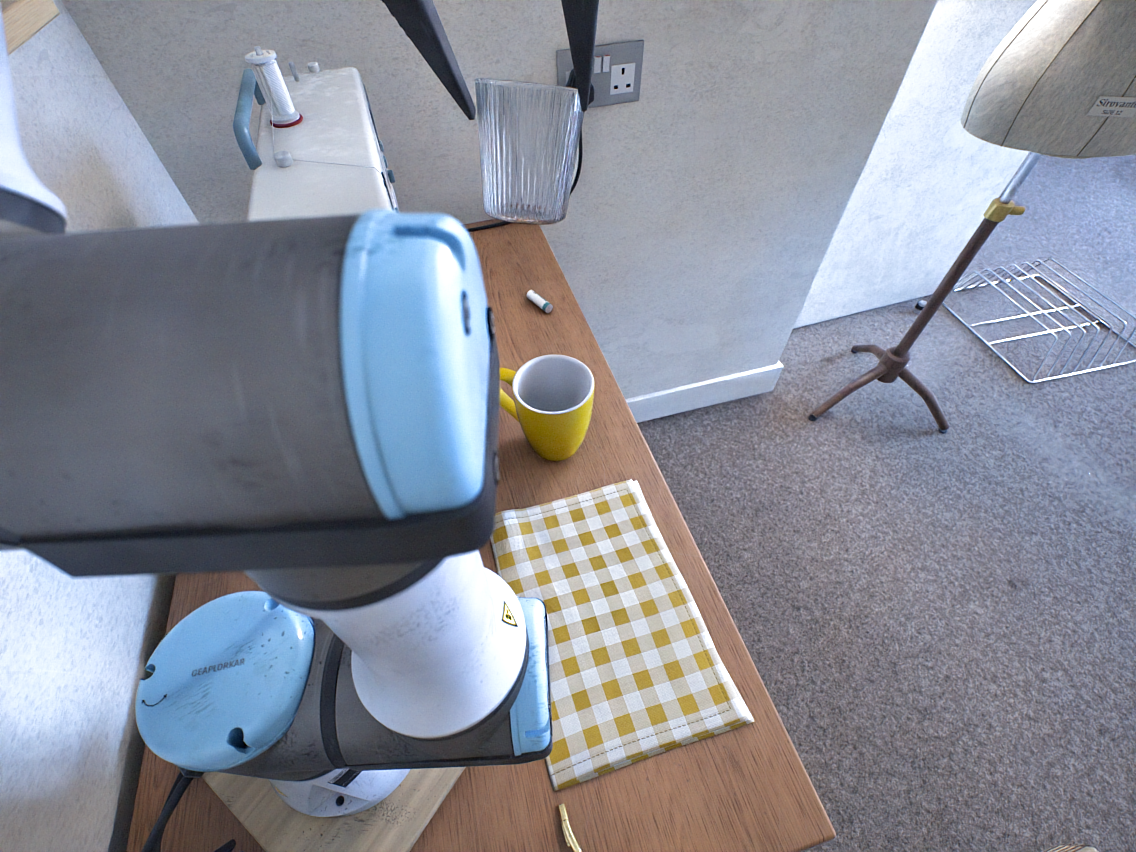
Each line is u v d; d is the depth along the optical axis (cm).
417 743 25.0
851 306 183.1
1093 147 91.4
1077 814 97.0
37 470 9.3
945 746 104.8
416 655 19.0
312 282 9.1
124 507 10.0
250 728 24.9
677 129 92.8
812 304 175.5
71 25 61.3
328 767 27.8
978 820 97.1
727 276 124.2
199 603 51.3
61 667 40.5
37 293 9.1
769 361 156.0
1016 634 117.7
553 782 41.1
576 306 78.1
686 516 139.4
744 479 146.0
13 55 50.6
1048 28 84.1
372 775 36.9
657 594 50.1
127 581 49.7
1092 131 89.2
